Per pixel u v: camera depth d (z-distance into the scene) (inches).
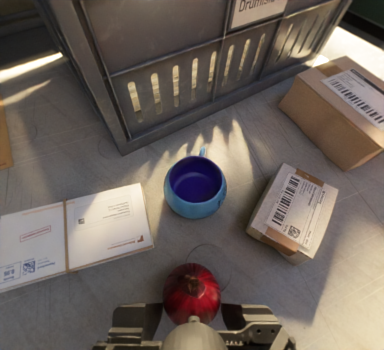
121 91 11.91
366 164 16.62
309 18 16.52
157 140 16.88
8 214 12.33
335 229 13.91
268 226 11.57
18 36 75.53
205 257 12.69
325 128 15.94
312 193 12.69
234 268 12.46
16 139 16.32
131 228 12.23
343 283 12.32
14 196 14.05
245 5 11.79
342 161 15.91
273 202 12.32
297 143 17.37
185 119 16.76
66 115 17.75
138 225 12.34
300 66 20.91
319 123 16.20
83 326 10.79
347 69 16.79
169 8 9.92
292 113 18.18
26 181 14.62
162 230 13.37
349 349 10.81
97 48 9.22
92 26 8.73
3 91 18.82
